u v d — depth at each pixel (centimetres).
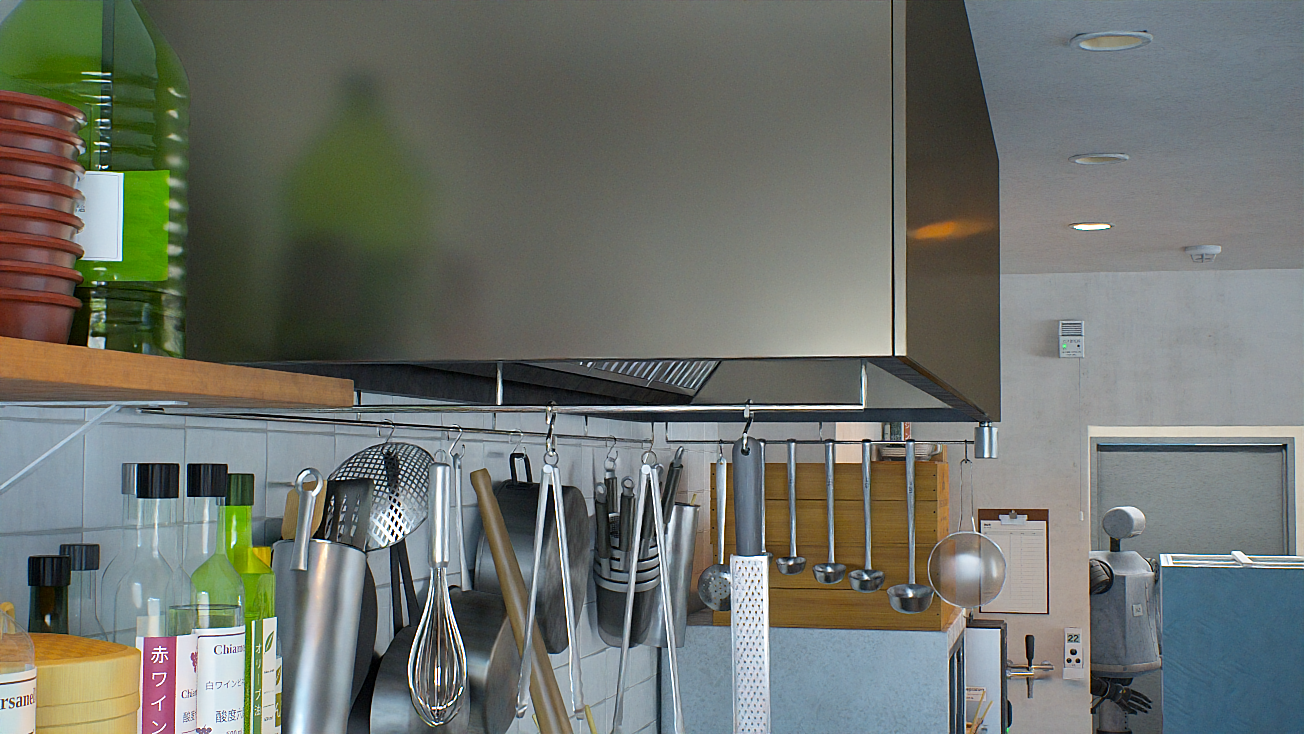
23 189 120.1
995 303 353.1
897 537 397.0
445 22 166.2
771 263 158.4
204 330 169.8
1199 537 795.9
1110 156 373.1
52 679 117.7
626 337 160.9
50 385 116.6
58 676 118.0
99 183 134.3
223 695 139.3
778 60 159.2
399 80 166.9
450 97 165.7
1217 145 362.7
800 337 157.4
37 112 121.2
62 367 112.6
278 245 168.7
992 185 343.0
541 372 278.1
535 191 163.5
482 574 279.5
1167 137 354.2
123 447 177.7
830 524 382.9
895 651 395.8
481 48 165.3
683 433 438.0
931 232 184.8
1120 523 675.1
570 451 338.0
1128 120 337.1
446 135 165.6
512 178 164.0
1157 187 417.3
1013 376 603.2
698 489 455.1
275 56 169.8
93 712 119.9
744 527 159.1
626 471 380.8
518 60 164.5
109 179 134.5
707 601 386.7
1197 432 790.9
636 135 161.7
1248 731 629.9
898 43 157.0
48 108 121.5
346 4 168.5
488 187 164.5
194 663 134.6
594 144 162.5
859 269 156.6
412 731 224.8
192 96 171.4
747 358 158.7
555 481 163.5
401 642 229.2
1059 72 296.4
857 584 375.4
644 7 162.2
